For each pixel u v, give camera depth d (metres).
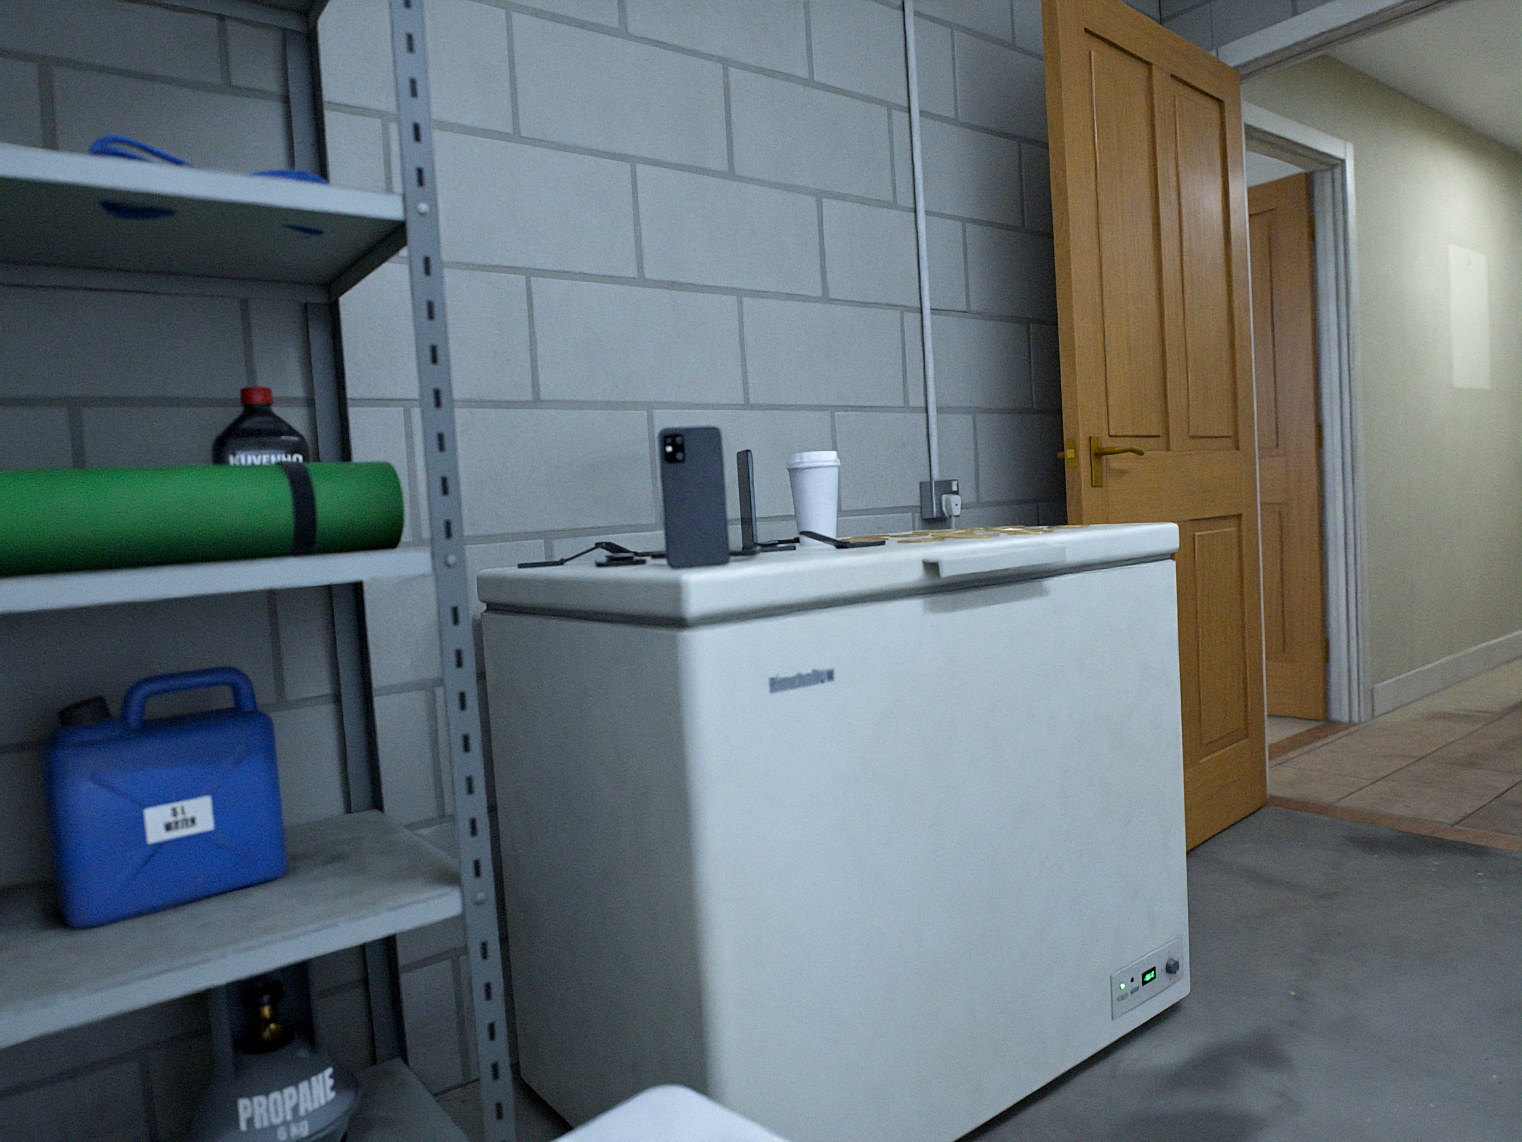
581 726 1.338
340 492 1.192
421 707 1.636
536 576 1.411
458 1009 1.678
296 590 1.520
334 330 1.521
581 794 1.357
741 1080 1.169
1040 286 2.577
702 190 1.953
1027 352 2.548
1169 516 2.451
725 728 1.150
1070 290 2.161
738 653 1.160
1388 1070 1.544
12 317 1.303
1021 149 2.530
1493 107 4.151
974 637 1.403
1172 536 1.694
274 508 1.144
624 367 1.855
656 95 1.889
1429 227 4.107
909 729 1.328
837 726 1.252
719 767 1.146
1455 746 3.330
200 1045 1.444
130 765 1.144
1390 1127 1.406
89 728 1.143
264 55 1.482
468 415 1.679
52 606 0.946
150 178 0.991
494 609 1.568
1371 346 3.771
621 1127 0.968
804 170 2.105
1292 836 2.599
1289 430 3.791
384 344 1.593
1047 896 1.508
